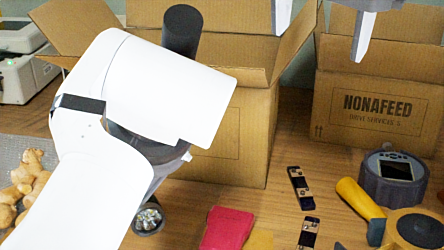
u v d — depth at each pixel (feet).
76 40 2.665
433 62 2.553
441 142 3.114
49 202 0.943
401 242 2.054
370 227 2.245
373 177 2.513
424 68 2.608
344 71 2.809
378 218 2.248
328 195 2.627
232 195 2.632
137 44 1.204
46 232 0.892
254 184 2.661
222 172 2.660
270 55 3.100
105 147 1.021
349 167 2.865
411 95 2.759
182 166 2.694
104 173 0.990
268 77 3.183
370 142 2.997
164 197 2.616
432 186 2.690
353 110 2.923
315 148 3.056
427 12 3.094
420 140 2.884
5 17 3.993
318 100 2.960
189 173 2.711
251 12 3.003
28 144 3.104
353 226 2.402
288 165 2.888
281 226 2.407
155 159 1.397
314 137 3.103
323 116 3.006
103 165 0.998
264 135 2.481
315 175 2.795
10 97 3.534
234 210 2.327
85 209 0.939
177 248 2.271
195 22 1.259
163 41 1.304
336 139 3.061
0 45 3.555
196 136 1.203
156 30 3.168
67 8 2.720
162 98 1.168
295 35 2.517
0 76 3.440
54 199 0.945
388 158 2.673
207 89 1.173
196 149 2.612
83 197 0.950
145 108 1.188
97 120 1.053
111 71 1.166
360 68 2.750
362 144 3.021
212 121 1.169
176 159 1.474
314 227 2.326
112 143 1.030
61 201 0.939
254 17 3.010
